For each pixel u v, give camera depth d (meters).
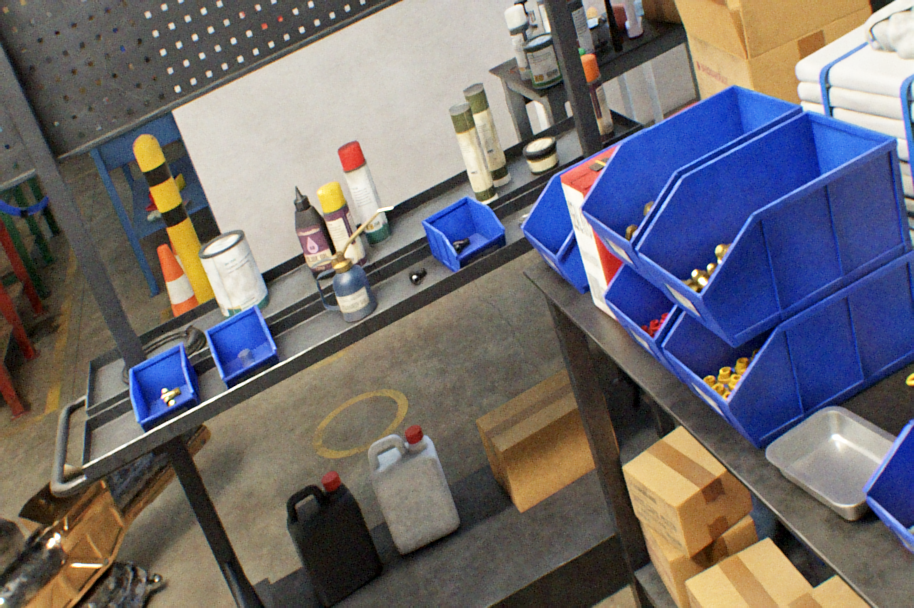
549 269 2.198
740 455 1.486
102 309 2.359
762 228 1.381
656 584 2.394
